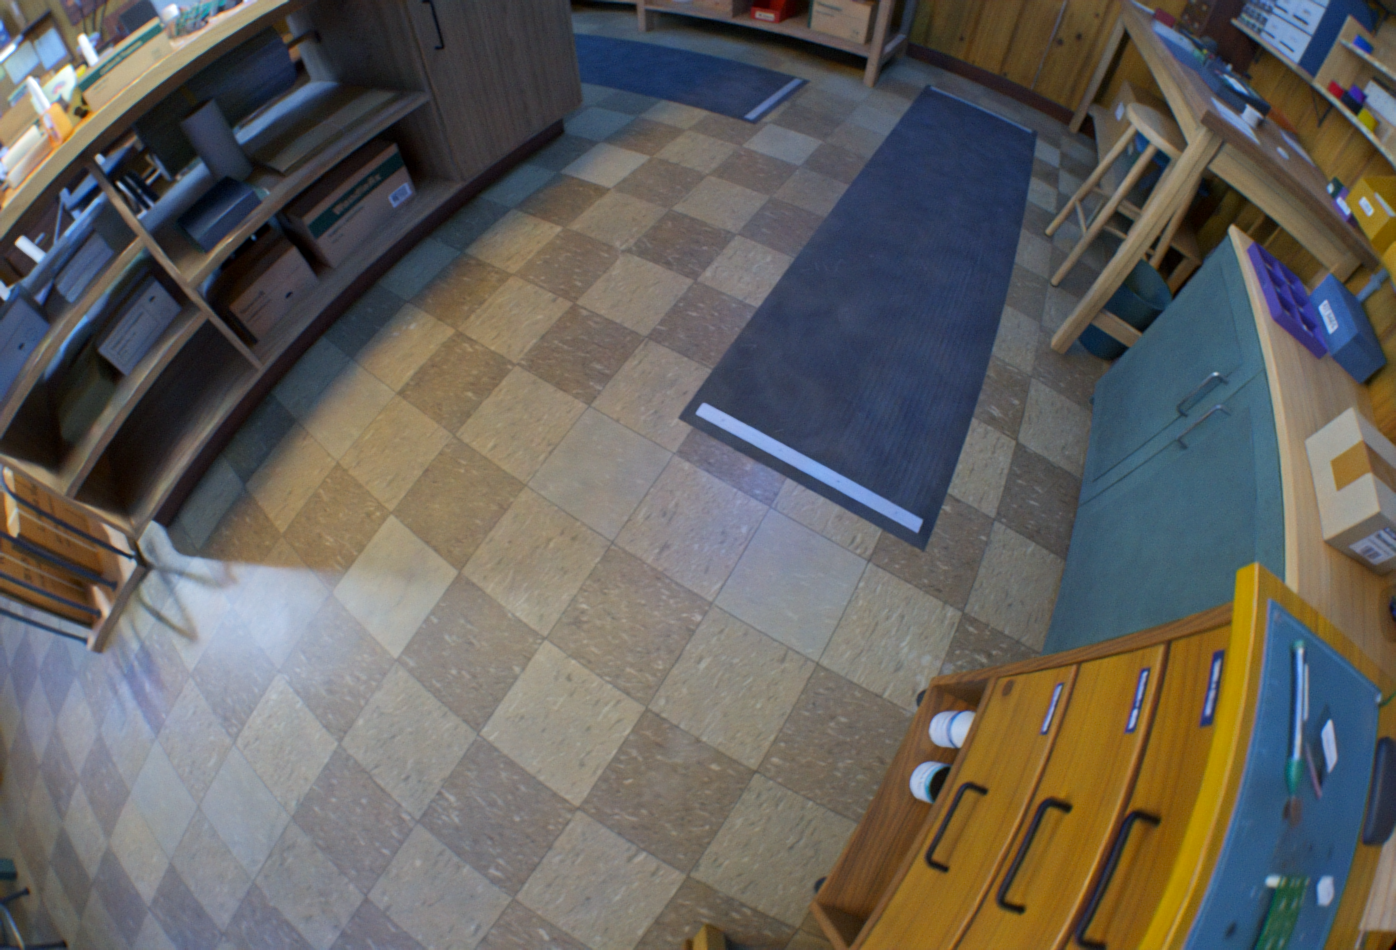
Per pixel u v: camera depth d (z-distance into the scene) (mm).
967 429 1132
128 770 651
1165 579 565
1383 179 293
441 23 996
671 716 853
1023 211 1569
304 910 595
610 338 1249
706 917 671
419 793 758
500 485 1064
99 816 556
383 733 808
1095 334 1208
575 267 1370
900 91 1993
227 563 948
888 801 698
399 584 954
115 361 733
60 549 715
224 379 1068
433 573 969
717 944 597
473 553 992
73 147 394
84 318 882
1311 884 102
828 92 1934
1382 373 411
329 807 720
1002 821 389
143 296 752
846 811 762
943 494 1055
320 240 1154
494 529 1017
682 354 1225
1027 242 1482
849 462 1088
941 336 1260
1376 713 149
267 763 743
